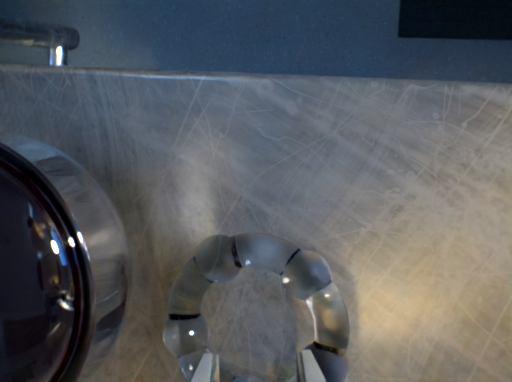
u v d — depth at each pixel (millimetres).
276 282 322
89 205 284
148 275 342
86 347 273
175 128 329
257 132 317
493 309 294
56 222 271
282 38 1234
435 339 303
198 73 324
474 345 298
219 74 321
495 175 288
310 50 1221
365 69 1196
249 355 330
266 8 1237
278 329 324
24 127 354
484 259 293
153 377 347
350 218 308
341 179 308
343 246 311
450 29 1144
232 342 332
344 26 1199
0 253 266
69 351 276
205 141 325
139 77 332
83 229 273
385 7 1175
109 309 284
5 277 266
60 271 268
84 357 274
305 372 258
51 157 290
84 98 342
